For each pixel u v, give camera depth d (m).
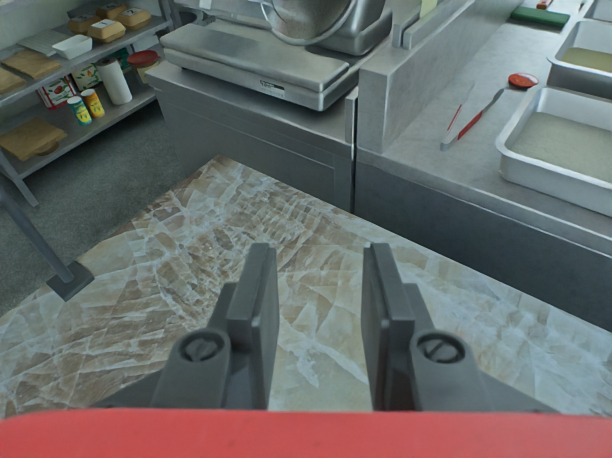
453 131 0.811
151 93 2.406
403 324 0.087
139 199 2.098
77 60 1.988
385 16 0.930
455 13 0.815
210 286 0.690
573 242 0.647
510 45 1.055
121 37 2.149
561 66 0.768
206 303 0.668
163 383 0.074
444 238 0.813
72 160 2.374
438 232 0.812
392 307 0.090
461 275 0.673
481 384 0.072
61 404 0.567
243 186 0.860
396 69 0.672
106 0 2.478
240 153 1.060
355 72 0.895
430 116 0.852
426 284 0.666
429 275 0.677
